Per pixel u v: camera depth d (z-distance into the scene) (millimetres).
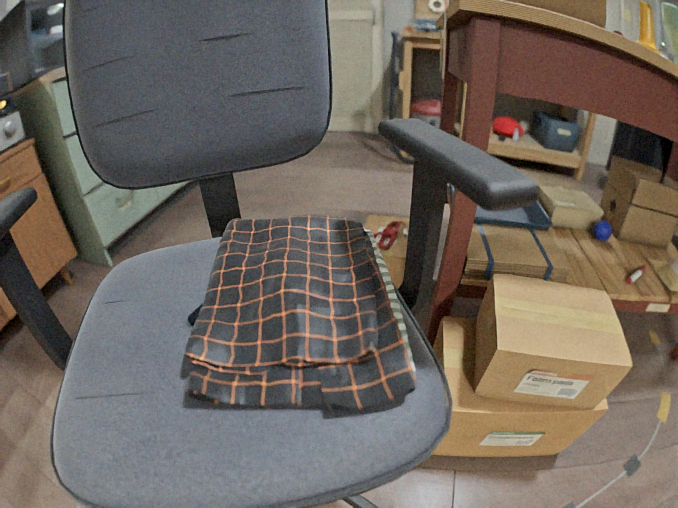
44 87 793
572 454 566
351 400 279
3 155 719
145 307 407
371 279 398
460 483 573
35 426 617
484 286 706
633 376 698
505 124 2064
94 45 344
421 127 387
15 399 672
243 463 240
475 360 587
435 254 429
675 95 339
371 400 277
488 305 582
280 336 337
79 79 362
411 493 569
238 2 381
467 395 532
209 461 238
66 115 888
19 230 843
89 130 405
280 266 406
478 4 370
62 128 887
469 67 479
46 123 885
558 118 2037
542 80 440
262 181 1940
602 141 2181
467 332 655
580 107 442
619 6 1416
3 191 748
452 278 710
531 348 442
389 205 1626
